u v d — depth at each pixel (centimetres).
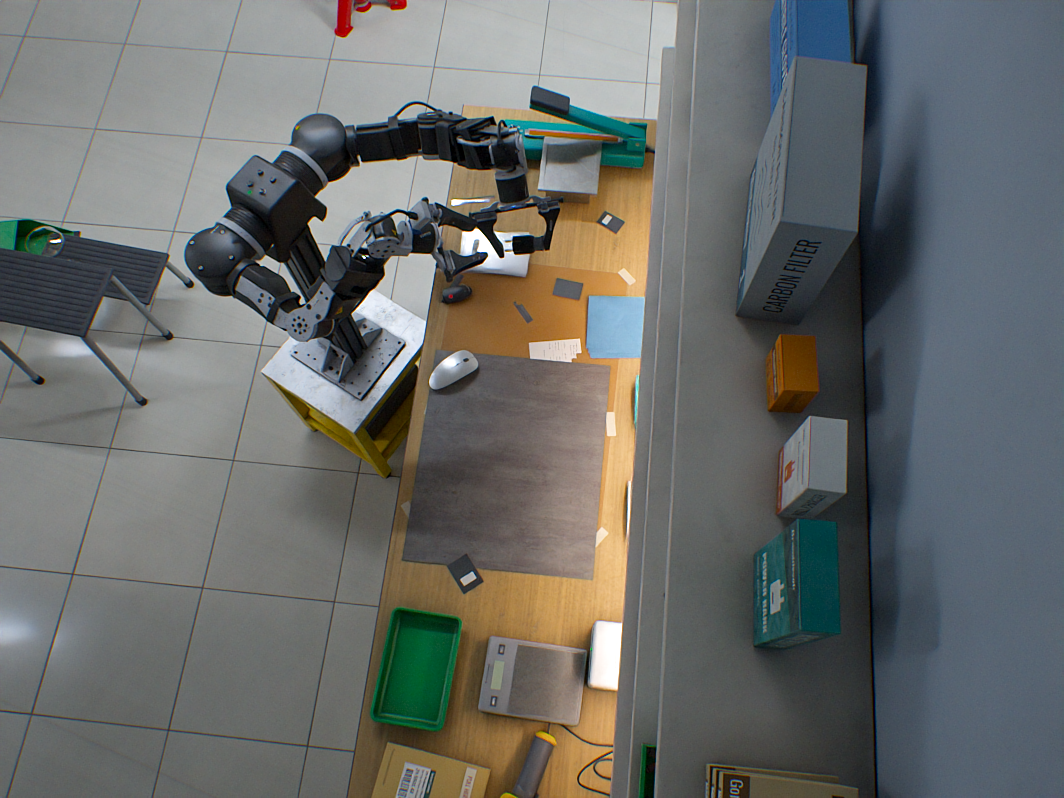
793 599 68.1
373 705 152.3
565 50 320.4
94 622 249.4
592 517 166.4
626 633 134.7
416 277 287.6
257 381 275.2
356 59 320.2
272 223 154.9
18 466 266.3
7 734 239.0
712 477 86.5
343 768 234.7
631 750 102.8
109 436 269.3
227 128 310.1
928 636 69.0
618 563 163.4
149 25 327.4
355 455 266.0
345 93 314.8
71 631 248.6
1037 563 54.1
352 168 303.2
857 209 75.2
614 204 191.4
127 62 321.2
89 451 267.7
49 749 237.5
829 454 75.8
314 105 313.0
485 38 322.9
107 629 248.6
